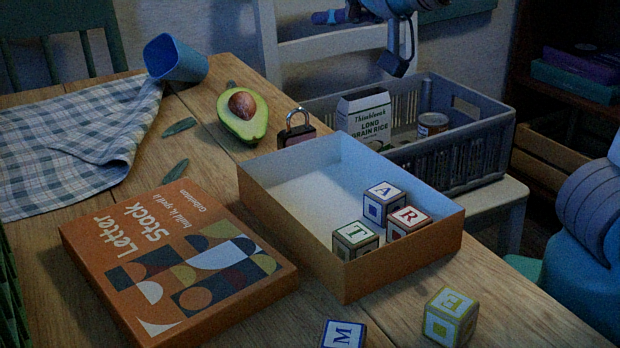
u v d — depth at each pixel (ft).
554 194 5.726
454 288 1.719
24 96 3.093
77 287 1.763
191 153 2.491
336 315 1.634
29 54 3.578
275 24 3.996
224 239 1.827
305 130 2.293
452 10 4.953
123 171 2.355
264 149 2.507
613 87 4.936
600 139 6.241
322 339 1.412
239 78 3.246
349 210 2.070
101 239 1.843
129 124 2.629
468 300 1.517
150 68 2.969
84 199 2.183
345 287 1.628
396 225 1.813
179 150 2.518
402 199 1.954
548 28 5.620
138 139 2.507
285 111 2.845
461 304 1.505
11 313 1.274
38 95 3.100
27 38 3.533
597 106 4.997
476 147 3.837
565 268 2.237
